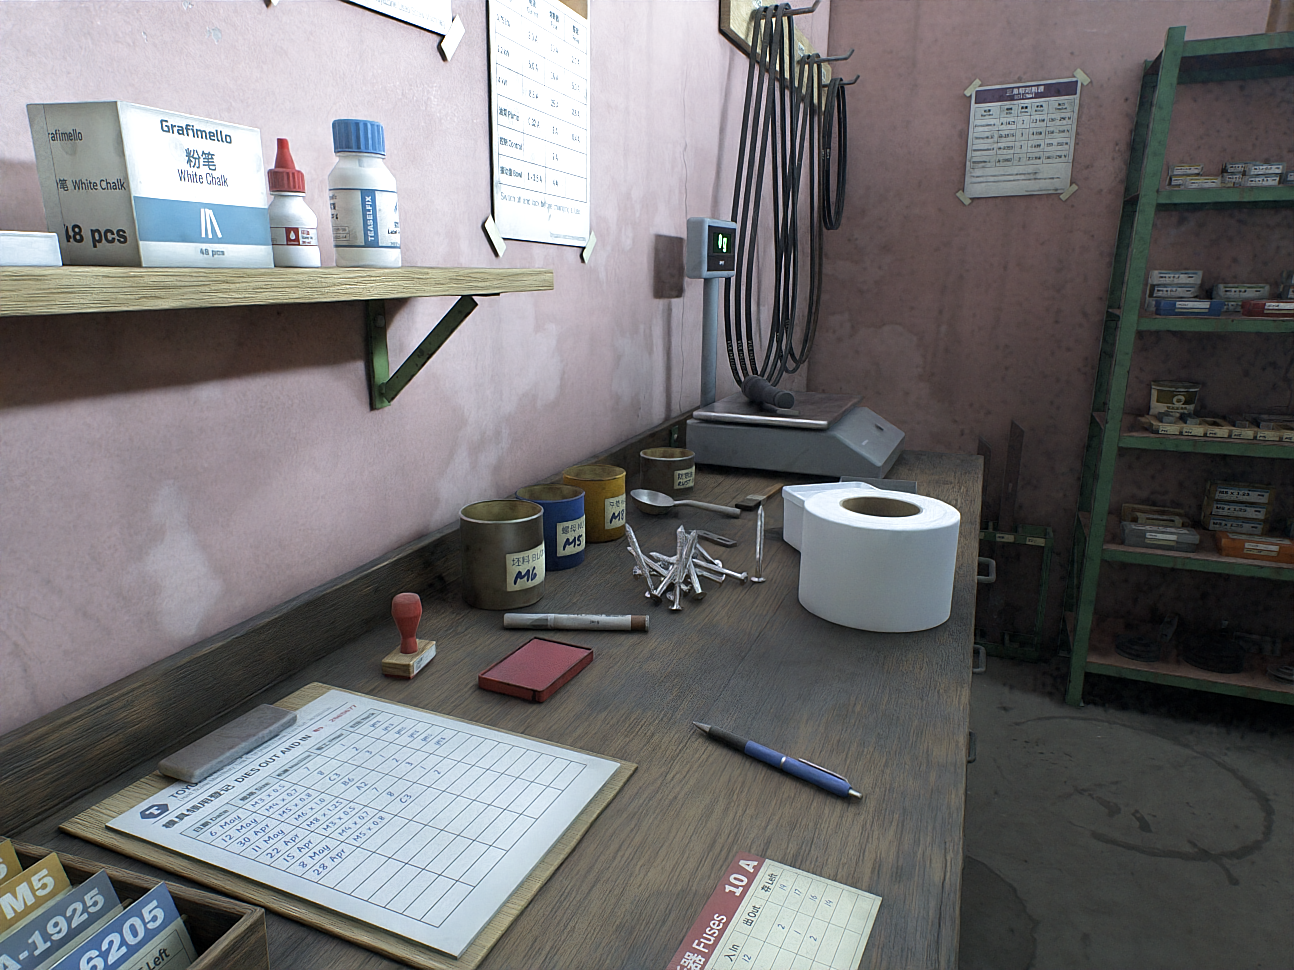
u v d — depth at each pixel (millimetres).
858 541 838
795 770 608
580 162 1199
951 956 458
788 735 665
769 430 1439
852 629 859
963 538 1148
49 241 443
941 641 834
